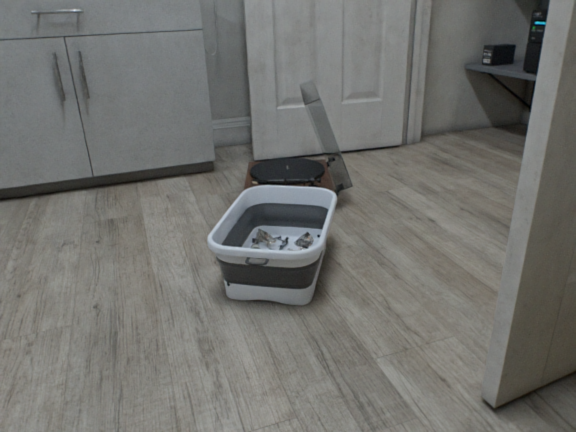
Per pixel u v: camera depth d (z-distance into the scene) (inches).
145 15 69.24
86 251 57.64
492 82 101.96
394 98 89.28
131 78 71.82
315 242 56.85
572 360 35.69
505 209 65.35
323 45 82.08
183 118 76.68
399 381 36.70
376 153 90.46
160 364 39.19
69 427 33.54
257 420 33.67
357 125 89.52
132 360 39.72
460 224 61.49
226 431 32.88
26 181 72.30
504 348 31.40
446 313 44.37
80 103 70.75
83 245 59.11
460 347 40.03
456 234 58.95
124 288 49.87
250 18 77.38
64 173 73.72
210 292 48.73
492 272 50.67
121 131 74.22
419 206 67.12
